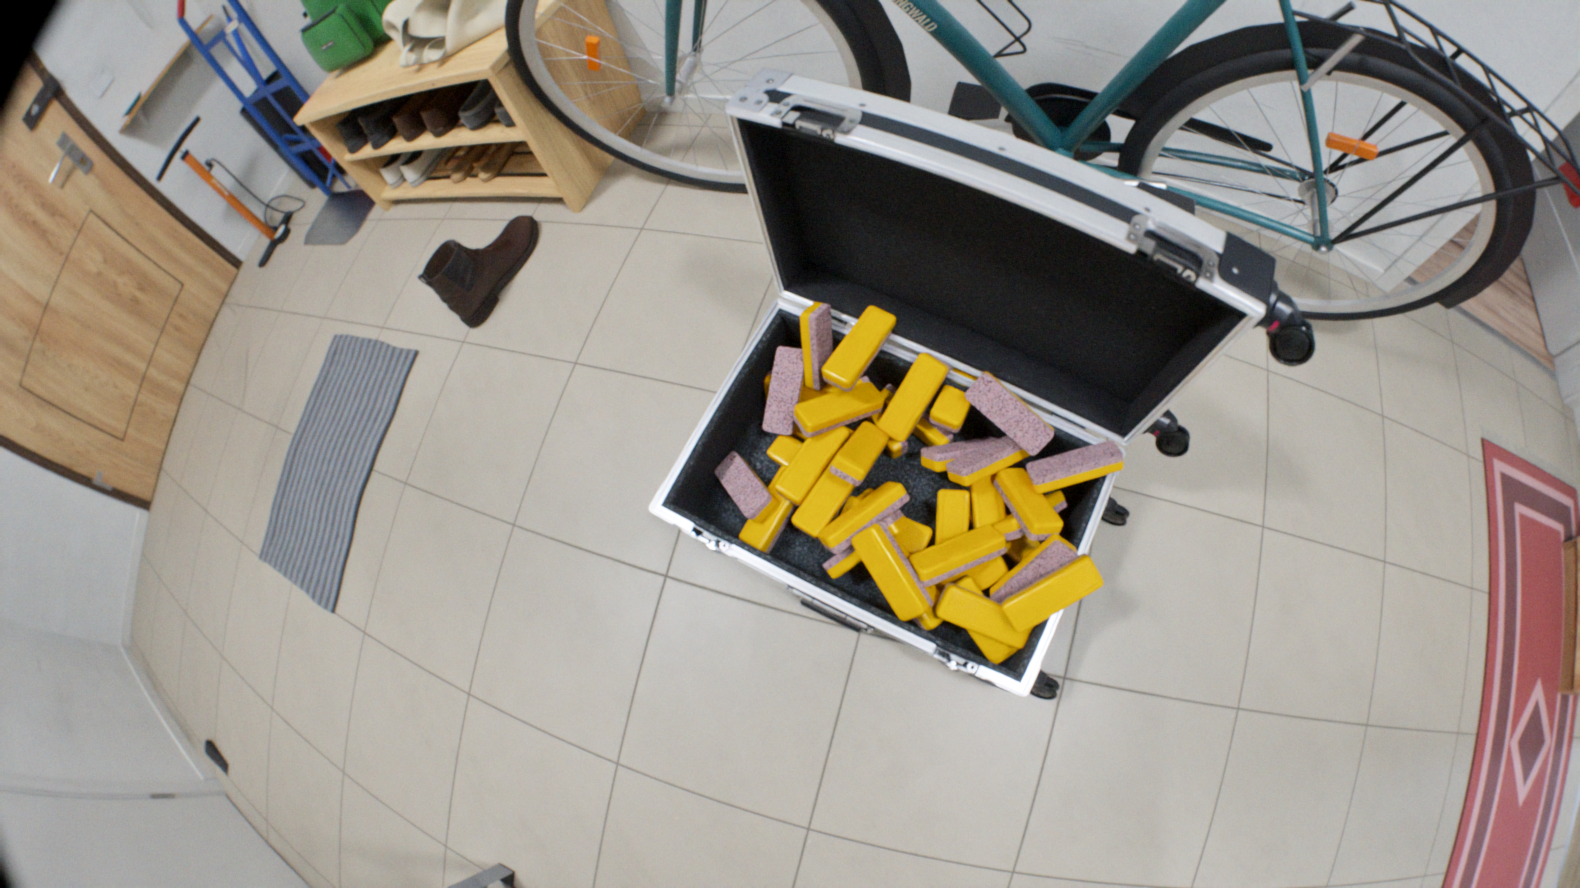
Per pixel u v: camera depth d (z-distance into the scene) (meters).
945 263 0.698
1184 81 0.601
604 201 1.143
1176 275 0.469
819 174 0.634
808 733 0.873
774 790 0.849
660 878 0.802
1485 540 0.951
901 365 0.833
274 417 1.017
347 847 0.760
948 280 0.728
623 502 0.966
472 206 1.161
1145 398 0.705
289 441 0.998
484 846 0.796
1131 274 0.563
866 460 0.775
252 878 0.572
